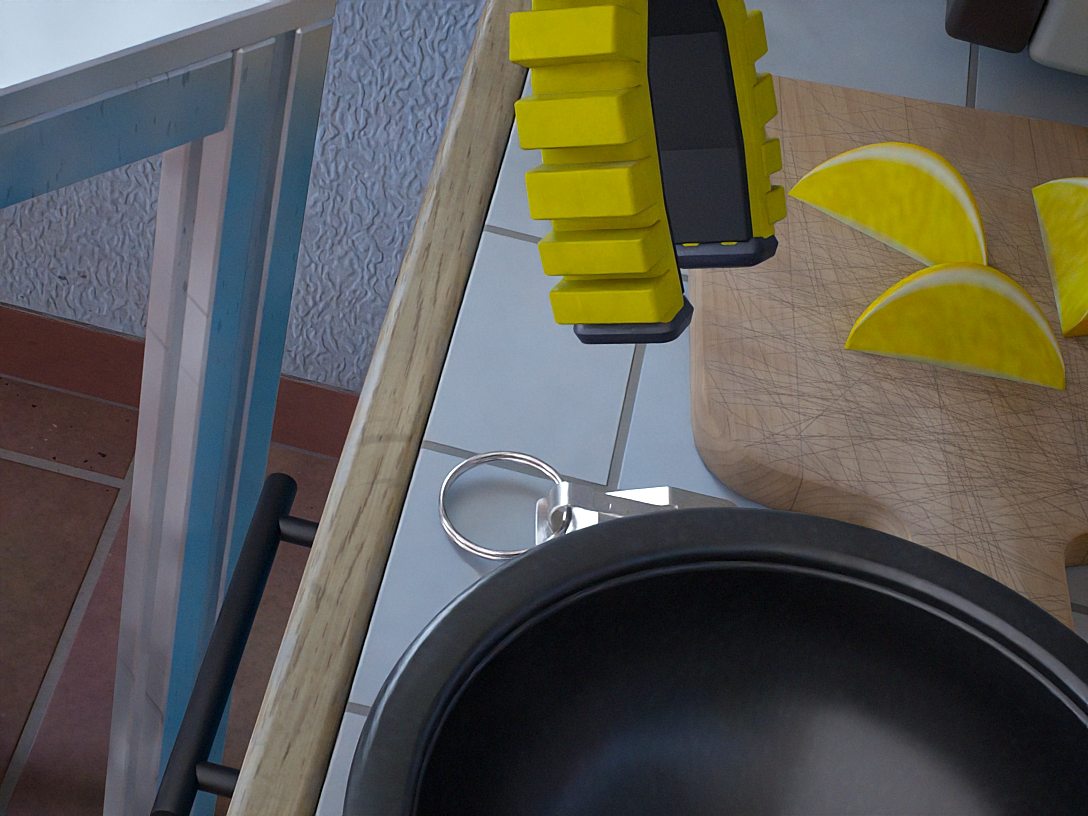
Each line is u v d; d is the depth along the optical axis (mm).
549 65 469
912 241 785
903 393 741
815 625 609
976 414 740
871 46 891
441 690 546
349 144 1686
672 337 481
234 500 1004
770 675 616
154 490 1006
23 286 1842
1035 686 589
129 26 786
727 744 618
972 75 890
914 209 784
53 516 1826
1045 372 753
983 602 593
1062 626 592
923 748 612
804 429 723
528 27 464
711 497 707
